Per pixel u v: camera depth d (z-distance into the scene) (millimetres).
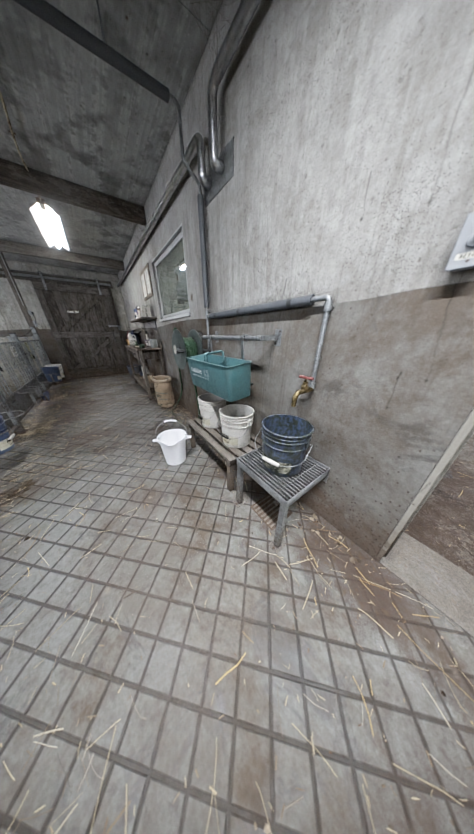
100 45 805
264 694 572
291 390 1059
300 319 901
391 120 522
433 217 506
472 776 464
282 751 494
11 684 594
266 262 976
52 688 586
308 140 690
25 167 1562
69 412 2689
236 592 799
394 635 681
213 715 542
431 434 622
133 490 1328
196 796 447
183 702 561
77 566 895
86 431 2151
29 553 951
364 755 488
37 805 440
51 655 647
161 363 3050
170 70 1022
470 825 418
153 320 2985
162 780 463
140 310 2828
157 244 2071
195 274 1582
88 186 1810
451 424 578
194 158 1219
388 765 477
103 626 710
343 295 728
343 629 696
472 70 412
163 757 489
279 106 739
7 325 3792
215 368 1083
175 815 430
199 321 1736
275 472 925
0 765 482
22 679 602
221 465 1570
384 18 488
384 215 581
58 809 436
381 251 607
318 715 540
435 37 437
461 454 1674
